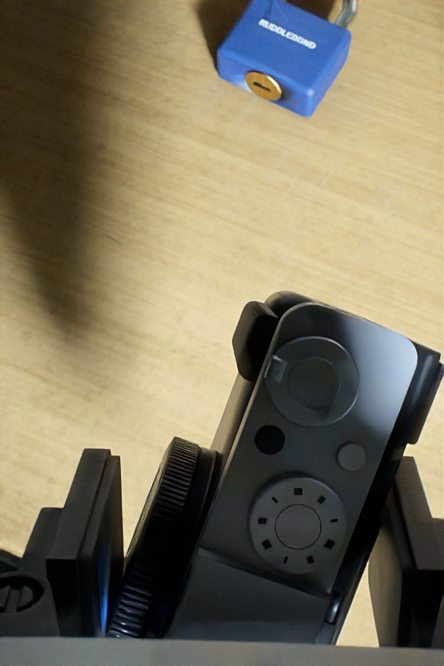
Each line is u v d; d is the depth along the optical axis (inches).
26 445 12.85
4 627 5.67
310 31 14.31
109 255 13.85
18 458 12.79
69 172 14.35
